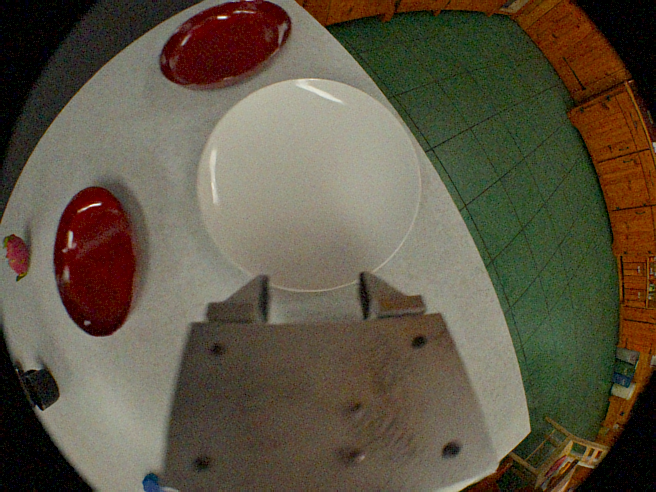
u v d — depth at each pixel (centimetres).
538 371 124.2
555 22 91.6
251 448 6.4
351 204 33.7
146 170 30.4
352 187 33.8
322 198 33.2
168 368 30.3
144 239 30.4
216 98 32.1
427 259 36.0
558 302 126.6
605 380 154.7
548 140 128.9
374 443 6.9
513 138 122.5
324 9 82.9
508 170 120.4
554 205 126.9
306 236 32.8
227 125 29.7
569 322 129.7
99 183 28.9
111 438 26.6
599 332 141.6
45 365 23.9
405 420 7.5
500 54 126.2
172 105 31.0
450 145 114.8
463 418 7.3
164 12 27.3
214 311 11.8
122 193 29.7
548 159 127.6
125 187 29.8
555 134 131.2
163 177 30.9
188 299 31.2
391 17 109.3
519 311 120.1
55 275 23.0
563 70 129.8
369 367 9.4
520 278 120.2
